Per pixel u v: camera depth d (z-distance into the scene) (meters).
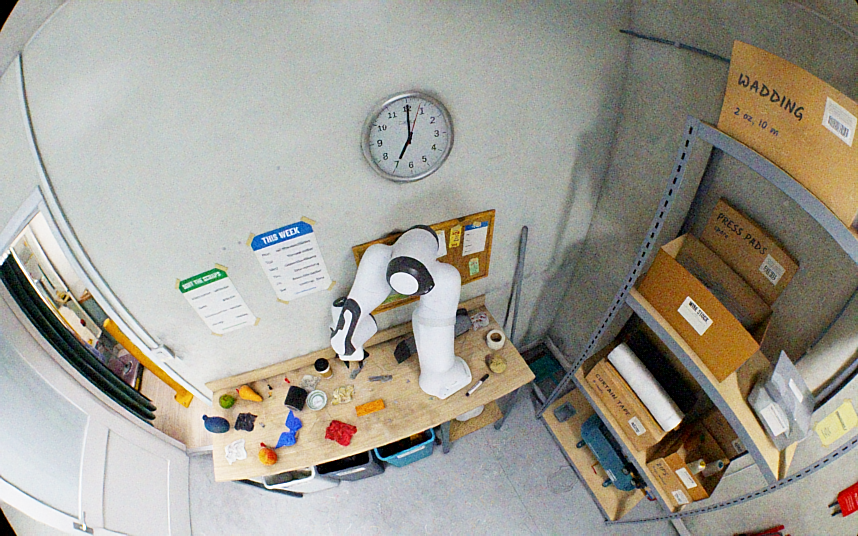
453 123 0.802
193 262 0.697
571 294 1.771
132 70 0.292
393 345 1.291
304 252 0.870
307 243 0.855
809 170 0.201
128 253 0.548
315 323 1.085
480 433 1.715
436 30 0.593
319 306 1.040
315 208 0.797
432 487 1.449
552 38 0.701
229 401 0.982
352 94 0.635
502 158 0.956
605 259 1.410
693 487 0.593
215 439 0.872
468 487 1.440
